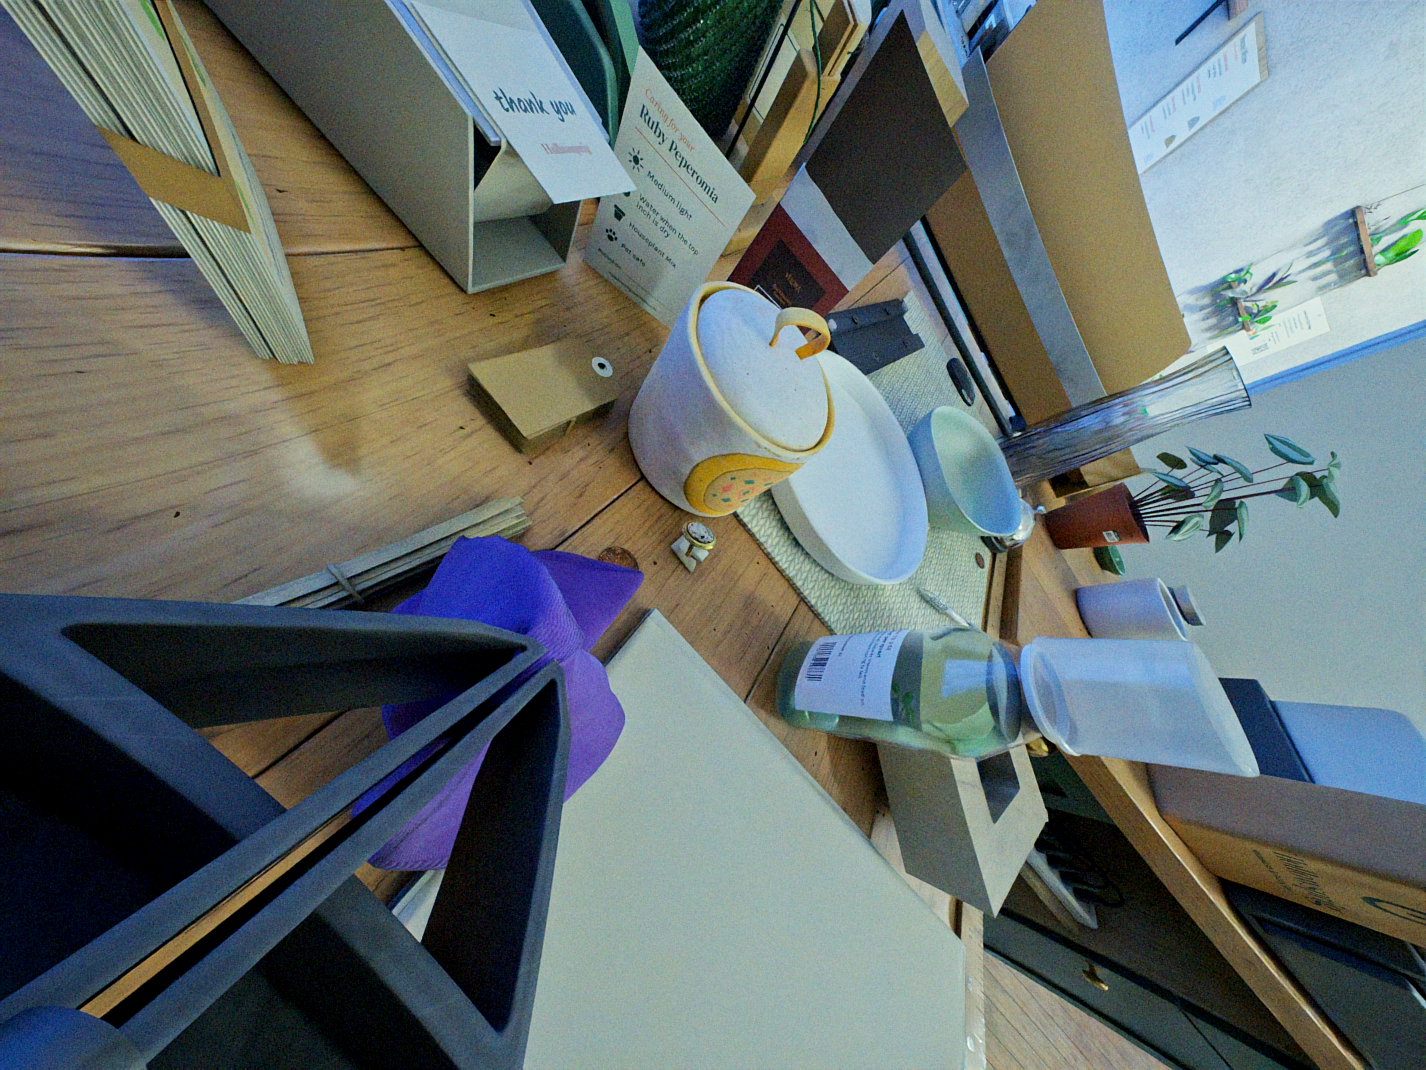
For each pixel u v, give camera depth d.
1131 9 2.083
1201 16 2.034
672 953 0.161
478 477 0.168
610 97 0.216
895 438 0.380
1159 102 2.153
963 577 0.443
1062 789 0.622
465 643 0.057
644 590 0.202
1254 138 2.123
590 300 0.228
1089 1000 1.120
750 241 0.336
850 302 0.454
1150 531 0.865
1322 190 2.137
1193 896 0.583
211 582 0.121
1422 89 1.977
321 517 0.137
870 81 0.176
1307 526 0.766
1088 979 0.946
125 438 0.121
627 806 0.164
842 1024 0.201
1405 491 0.703
